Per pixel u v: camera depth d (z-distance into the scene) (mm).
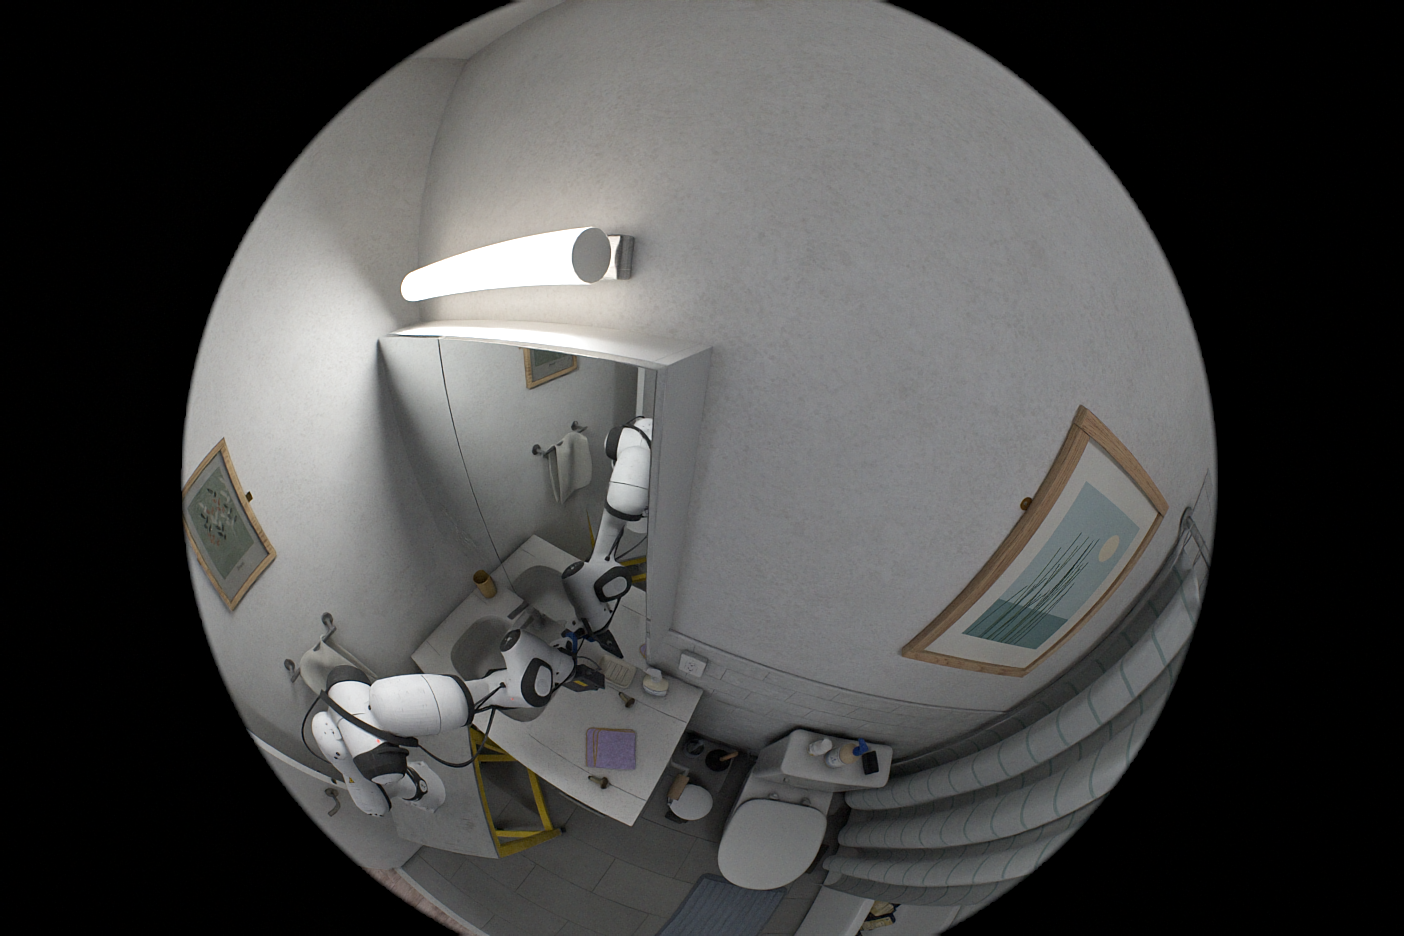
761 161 222
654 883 594
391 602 658
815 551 462
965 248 189
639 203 291
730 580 567
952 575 383
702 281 326
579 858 653
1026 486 274
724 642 696
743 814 757
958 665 440
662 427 311
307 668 250
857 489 386
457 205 349
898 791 624
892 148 157
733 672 754
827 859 586
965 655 433
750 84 153
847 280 268
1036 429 239
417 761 413
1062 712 231
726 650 714
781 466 413
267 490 222
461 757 505
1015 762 279
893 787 664
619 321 390
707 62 137
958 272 208
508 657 533
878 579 442
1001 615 360
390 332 472
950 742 655
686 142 227
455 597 952
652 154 246
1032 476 264
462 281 326
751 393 378
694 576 600
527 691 495
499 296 435
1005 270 177
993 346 228
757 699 811
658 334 381
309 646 307
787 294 301
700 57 131
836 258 260
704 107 190
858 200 213
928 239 205
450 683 354
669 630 744
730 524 497
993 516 315
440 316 518
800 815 737
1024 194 103
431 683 319
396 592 680
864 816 800
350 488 491
